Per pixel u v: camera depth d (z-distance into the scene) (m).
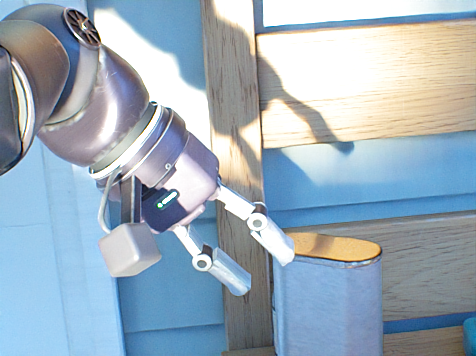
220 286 0.986
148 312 0.986
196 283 0.984
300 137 0.904
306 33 0.876
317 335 0.779
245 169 0.892
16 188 1.064
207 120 0.938
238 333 0.942
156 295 0.983
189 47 0.912
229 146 0.884
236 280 0.668
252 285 0.928
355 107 0.900
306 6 0.912
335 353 0.776
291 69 0.884
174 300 0.986
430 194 0.972
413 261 0.952
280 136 0.902
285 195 0.960
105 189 0.574
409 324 1.023
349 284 0.751
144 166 0.596
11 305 1.105
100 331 0.949
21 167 1.057
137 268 0.556
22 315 1.110
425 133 0.914
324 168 0.958
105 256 0.553
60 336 1.122
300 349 0.792
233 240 0.912
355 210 0.981
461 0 0.922
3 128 0.487
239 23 0.851
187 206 0.623
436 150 0.963
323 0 0.912
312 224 0.980
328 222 0.981
